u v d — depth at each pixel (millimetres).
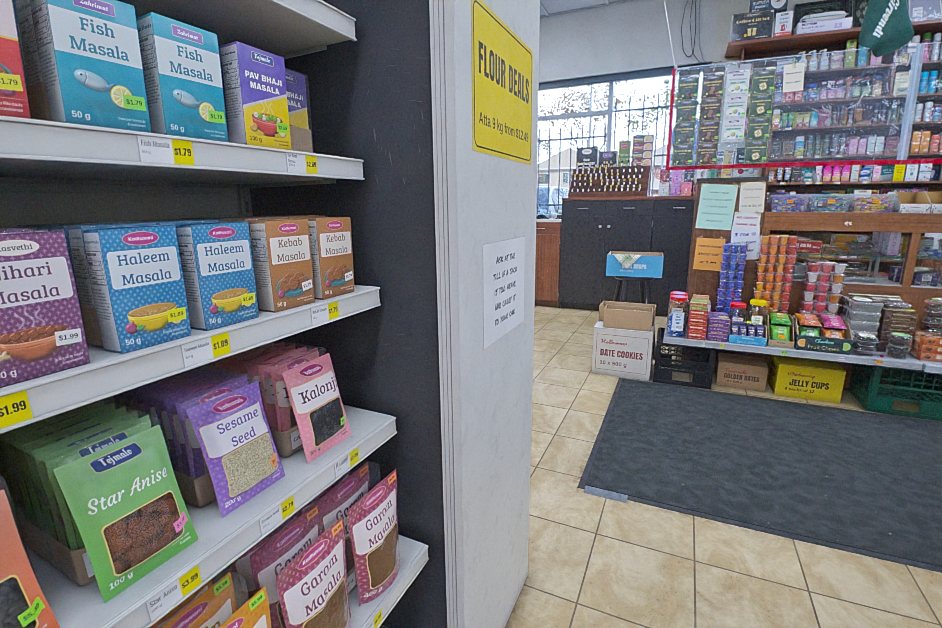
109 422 504
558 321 4277
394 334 829
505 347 964
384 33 709
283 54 775
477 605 950
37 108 416
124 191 688
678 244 4161
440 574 911
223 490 569
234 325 545
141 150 443
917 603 1173
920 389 2192
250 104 562
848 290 2510
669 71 4259
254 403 617
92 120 410
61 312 386
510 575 1160
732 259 2617
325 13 649
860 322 2317
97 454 451
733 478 1768
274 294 601
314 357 762
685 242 4131
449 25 646
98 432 494
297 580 599
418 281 781
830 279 2490
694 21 4040
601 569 1343
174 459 609
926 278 2386
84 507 431
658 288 4321
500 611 1109
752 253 2684
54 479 437
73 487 428
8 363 355
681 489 1709
